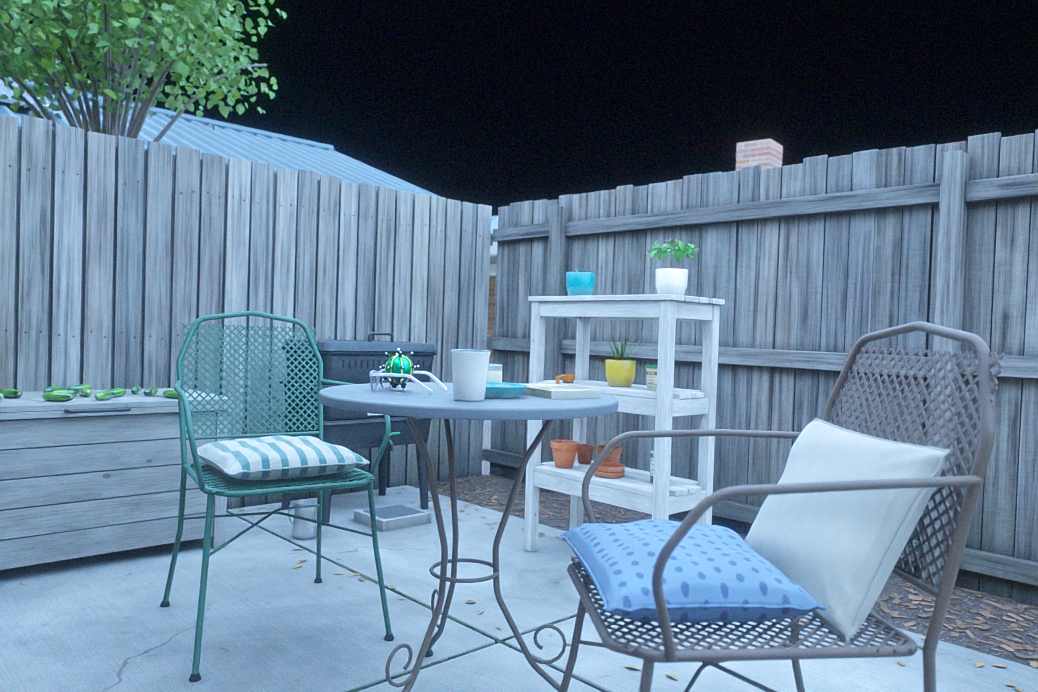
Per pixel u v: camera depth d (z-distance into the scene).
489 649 2.012
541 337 2.918
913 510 1.049
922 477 0.993
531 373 2.927
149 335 3.203
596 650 2.029
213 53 4.892
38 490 2.429
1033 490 2.539
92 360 3.058
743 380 3.325
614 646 1.013
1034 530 2.535
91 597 2.289
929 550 1.080
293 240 3.635
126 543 2.614
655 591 0.941
